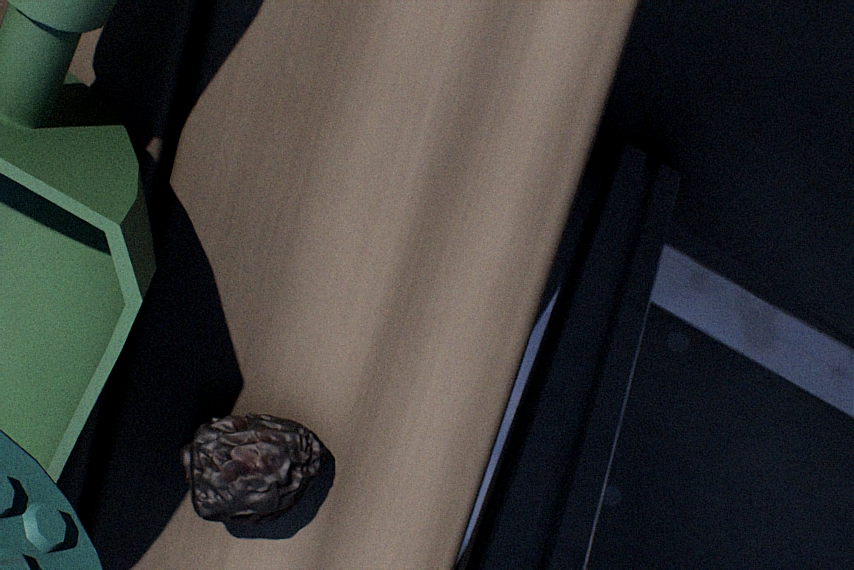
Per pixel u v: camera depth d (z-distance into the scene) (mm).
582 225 1192
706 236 1270
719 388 1306
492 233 414
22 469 118
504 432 1191
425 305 422
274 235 423
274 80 411
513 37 398
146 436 447
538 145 405
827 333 1132
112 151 397
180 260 430
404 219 416
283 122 414
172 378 440
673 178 1219
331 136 413
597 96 399
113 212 376
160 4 410
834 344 1131
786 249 1263
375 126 410
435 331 424
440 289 420
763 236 1263
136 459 449
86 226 419
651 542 1356
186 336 436
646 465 1336
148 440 447
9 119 386
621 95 1248
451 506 438
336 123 411
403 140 410
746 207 1258
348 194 417
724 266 1142
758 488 1326
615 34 394
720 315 1138
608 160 1265
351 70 407
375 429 435
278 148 416
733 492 1331
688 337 1297
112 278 409
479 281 418
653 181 1201
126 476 452
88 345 411
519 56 399
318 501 444
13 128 385
